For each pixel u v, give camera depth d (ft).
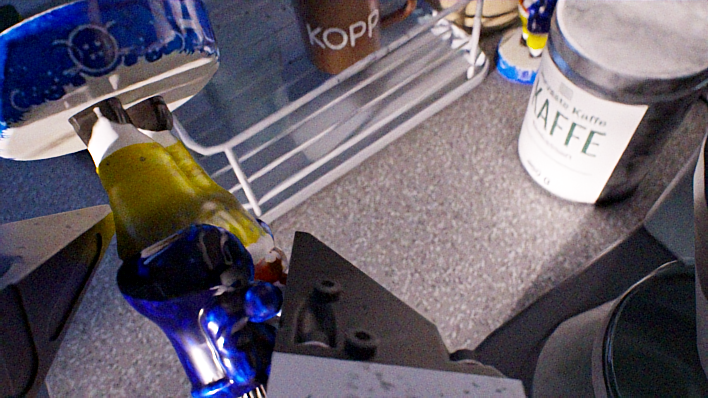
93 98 0.421
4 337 0.321
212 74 0.522
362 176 1.605
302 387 0.270
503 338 1.171
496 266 1.417
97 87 0.403
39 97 0.380
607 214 1.465
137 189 0.429
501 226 1.476
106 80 0.399
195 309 0.422
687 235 1.143
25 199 1.679
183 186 0.441
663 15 1.150
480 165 1.586
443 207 1.524
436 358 0.313
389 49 1.359
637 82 1.077
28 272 0.335
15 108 0.383
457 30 1.739
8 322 0.323
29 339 0.353
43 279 0.355
